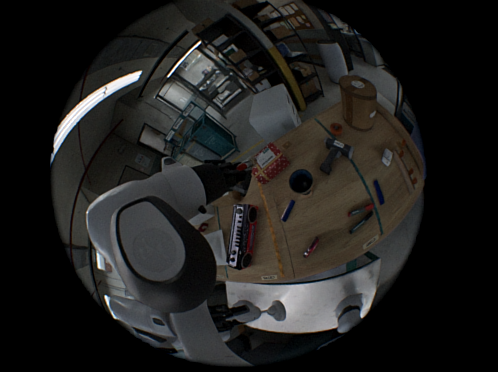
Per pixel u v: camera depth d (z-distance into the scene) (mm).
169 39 1141
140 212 69
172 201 123
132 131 2432
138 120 2254
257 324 330
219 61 3551
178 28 843
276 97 853
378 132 253
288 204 526
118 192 81
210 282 60
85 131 650
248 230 542
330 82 1305
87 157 1054
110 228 50
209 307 121
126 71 912
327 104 1307
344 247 280
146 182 117
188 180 149
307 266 351
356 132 365
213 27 529
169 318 72
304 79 1173
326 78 1384
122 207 63
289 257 423
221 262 606
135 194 93
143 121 2352
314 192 466
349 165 375
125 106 1713
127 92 1713
